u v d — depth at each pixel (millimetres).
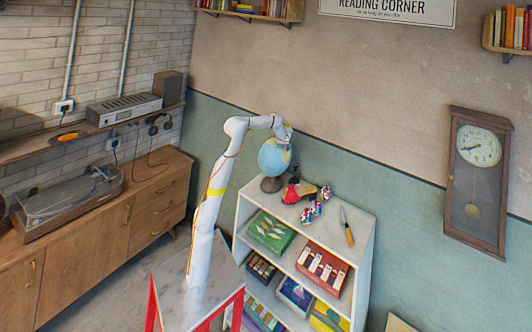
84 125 1660
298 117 1807
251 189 1597
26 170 1521
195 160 2288
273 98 1931
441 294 1291
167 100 2056
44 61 1560
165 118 2281
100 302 1599
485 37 1224
